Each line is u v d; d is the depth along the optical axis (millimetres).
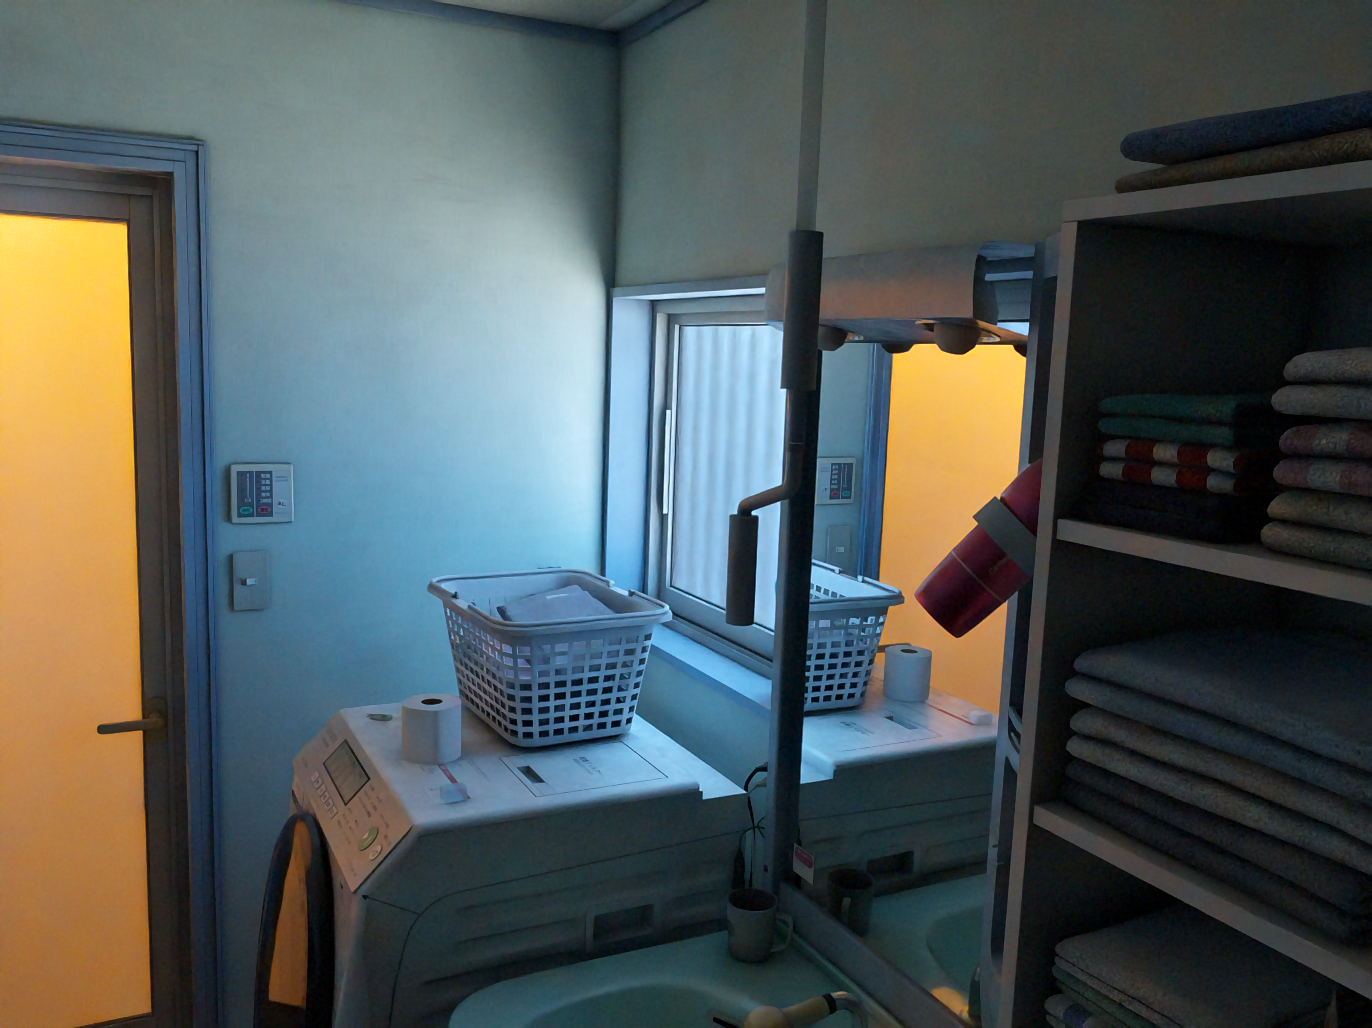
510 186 2647
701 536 2737
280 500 2504
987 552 1186
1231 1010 988
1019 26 1558
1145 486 1012
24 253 2325
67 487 2419
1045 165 1524
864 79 1872
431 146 2555
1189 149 934
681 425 2813
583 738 2166
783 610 1960
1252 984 1030
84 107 2247
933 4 1714
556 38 2646
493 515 2741
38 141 2213
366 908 1762
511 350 2703
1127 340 1079
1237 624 1208
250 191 2402
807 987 1847
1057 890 1143
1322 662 1033
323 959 1836
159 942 2623
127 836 2571
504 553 2767
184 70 2316
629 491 2866
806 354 787
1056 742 1113
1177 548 951
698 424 2733
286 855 2163
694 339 2737
